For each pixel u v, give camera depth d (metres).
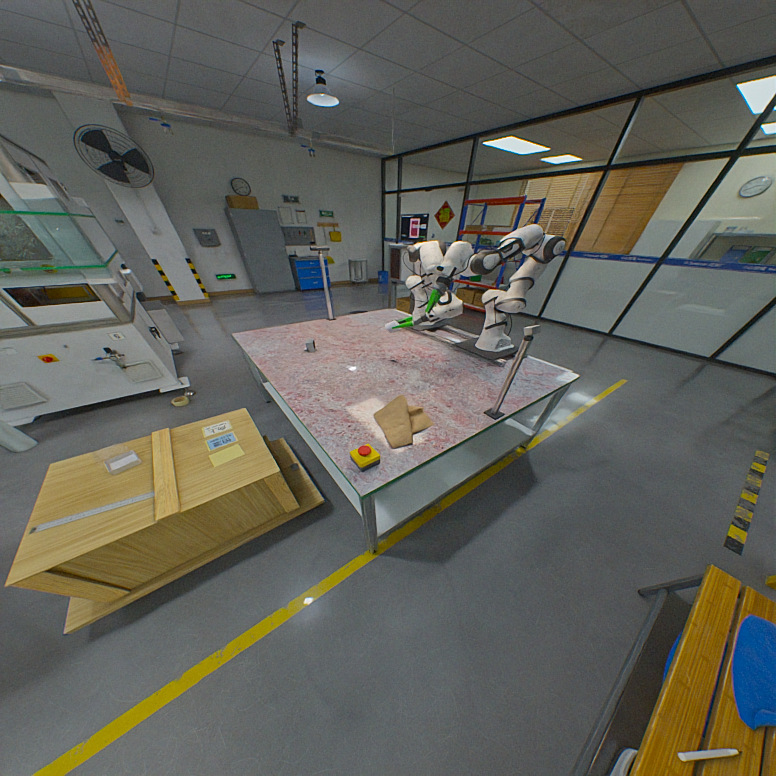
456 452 1.510
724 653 0.844
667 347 3.414
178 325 3.826
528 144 4.449
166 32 2.058
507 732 0.790
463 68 2.415
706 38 1.968
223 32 2.042
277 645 0.942
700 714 0.602
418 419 0.984
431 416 1.035
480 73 2.485
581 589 1.111
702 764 0.548
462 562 1.191
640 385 2.624
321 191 5.382
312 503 1.273
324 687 0.859
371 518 0.928
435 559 1.199
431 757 0.750
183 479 0.963
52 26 2.027
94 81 2.817
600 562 1.204
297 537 1.269
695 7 1.704
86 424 1.933
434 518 1.369
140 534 0.830
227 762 0.735
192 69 2.547
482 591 1.097
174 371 2.352
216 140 4.185
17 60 2.478
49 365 1.711
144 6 1.814
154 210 3.872
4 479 1.511
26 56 2.413
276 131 2.460
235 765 0.731
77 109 3.065
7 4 1.829
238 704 0.824
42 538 0.774
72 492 0.907
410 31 1.979
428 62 2.342
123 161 3.187
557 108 3.146
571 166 5.689
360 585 1.105
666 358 3.213
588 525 1.355
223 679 0.869
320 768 0.730
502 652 0.940
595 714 0.824
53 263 1.455
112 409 2.093
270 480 1.012
